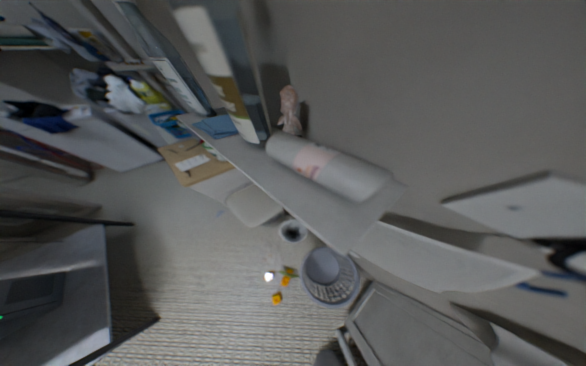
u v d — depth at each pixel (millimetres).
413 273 284
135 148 1817
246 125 207
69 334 711
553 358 208
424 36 99
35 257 972
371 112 162
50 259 963
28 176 1883
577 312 168
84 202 1408
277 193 188
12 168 1332
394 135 163
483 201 137
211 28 112
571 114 83
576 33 68
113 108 1485
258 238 1275
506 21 77
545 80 81
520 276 127
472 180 143
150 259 1148
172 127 968
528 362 225
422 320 543
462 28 87
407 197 220
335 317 901
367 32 117
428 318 535
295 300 962
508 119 100
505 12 75
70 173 1668
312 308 932
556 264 109
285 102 185
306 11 135
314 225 154
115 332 853
